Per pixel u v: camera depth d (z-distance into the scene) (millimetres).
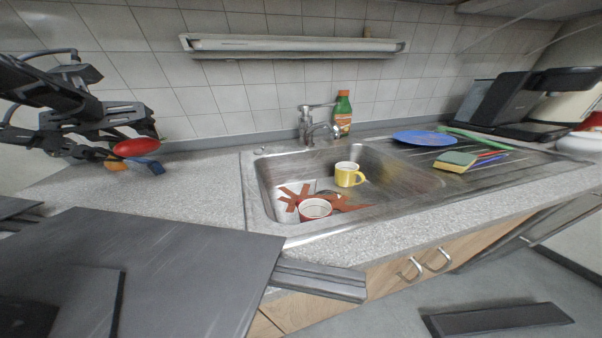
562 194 333
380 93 707
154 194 380
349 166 633
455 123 774
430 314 732
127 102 298
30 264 202
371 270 406
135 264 197
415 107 807
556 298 825
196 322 147
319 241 254
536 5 557
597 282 866
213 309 155
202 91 526
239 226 286
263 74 544
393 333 731
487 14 623
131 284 177
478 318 712
